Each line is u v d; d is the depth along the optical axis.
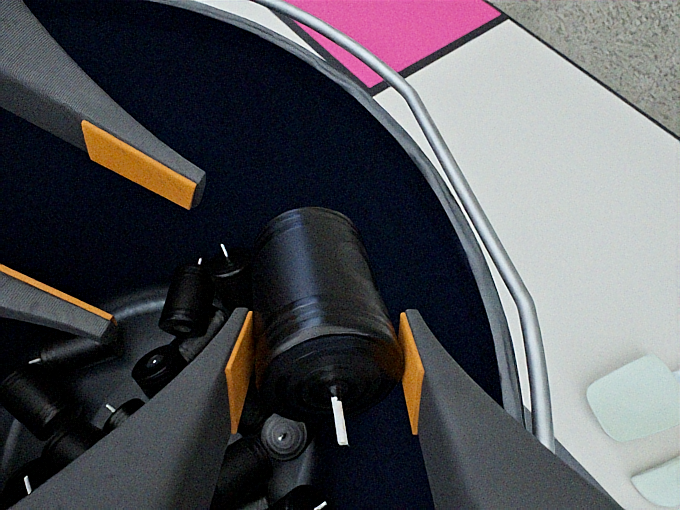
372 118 0.185
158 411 0.073
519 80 0.582
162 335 0.380
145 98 0.251
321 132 0.219
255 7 0.604
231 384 0.089
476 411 0.075
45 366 0.332
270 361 0.093
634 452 0.377
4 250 0.301
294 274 0.106
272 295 0.105
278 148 0.248
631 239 0.480
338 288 0.101
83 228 0.323
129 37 0.223
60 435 0.293
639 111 0.575
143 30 0.220
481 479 0.062
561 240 0.471
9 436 0.334
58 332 0.344
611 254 0.468
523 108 0.558
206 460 0.074
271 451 0.302
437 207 0.169
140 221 0.333
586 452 0.374
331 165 0.228
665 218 0.497
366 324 0.094
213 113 0.250
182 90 0.244
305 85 0.207
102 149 0.098
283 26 0.590
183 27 0.214
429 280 0.188
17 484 0.291
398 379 0.105
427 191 0.173
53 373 0.337
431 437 0.081
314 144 0.228
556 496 0.059
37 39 0.091
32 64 0.089
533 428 0.111
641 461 0.374
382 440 0.235
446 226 0.167
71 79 0.092
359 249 0.121
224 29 0.206
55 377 0.357
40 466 0.301
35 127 0.256
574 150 0.533
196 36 0.216
